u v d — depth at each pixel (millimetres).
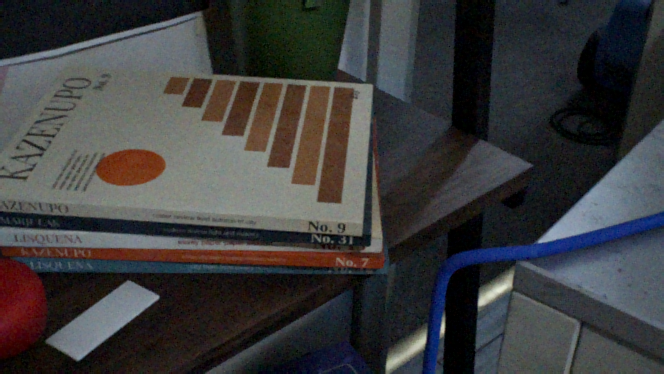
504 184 623
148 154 542
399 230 570
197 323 491
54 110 584
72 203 497
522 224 1586
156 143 553
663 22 1526
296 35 645
